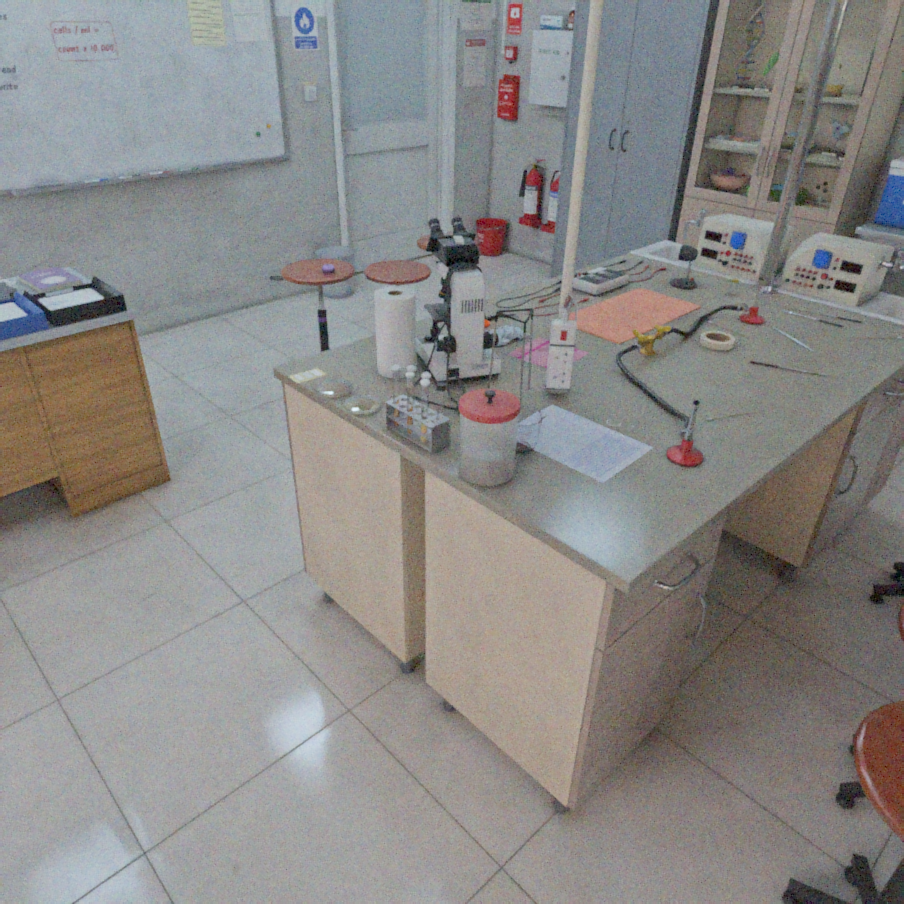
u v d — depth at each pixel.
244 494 2.931
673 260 3.140
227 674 2.137
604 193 4.625
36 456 2.584
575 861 1.681
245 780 1.844
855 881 1.640
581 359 2.078
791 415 1.805
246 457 3.173
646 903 1.604
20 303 2.599
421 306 4.836
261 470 3.086
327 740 1.949
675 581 1.528
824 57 2.207
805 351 2.154
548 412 1.798
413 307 1.875
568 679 1.504
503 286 5.217
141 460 2.887
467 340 1.873
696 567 1.475
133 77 3.746
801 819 1.778
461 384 1.860
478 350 1.899
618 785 1.849
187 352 4.131
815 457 2.260
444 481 1.575
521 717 1.695
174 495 2.917
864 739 1.307
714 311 2.370
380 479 1.786
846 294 2.488
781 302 2.522
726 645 2.267
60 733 1.955
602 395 1.883
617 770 1.885
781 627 2.337
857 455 2.280
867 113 3.414
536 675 1.587
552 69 4.890
